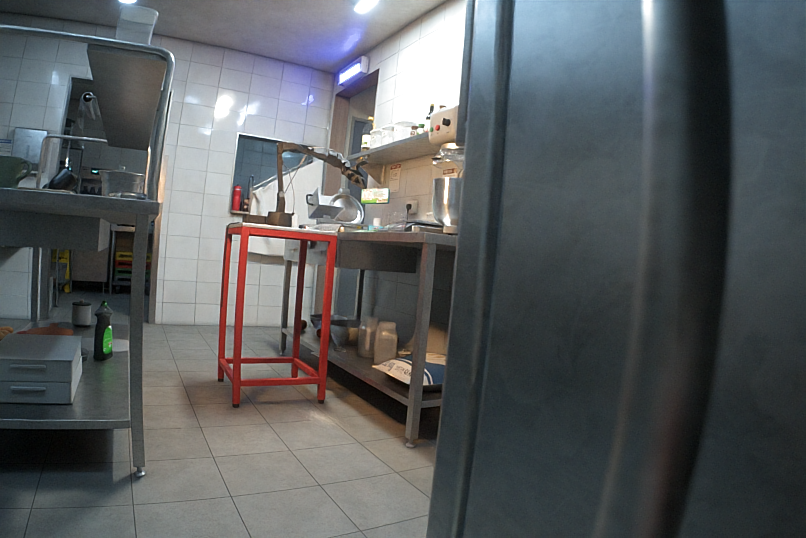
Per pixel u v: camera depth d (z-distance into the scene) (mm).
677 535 112
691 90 107
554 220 361
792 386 207
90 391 1478
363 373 2284
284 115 4375
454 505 442
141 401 1325
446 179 2101
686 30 106
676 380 109
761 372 222
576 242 342
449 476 450
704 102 106
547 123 370
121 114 1873
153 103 1717
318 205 2970
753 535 211
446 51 2990
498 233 432
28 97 3100
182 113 3853
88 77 3361
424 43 3224
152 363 2658
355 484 1523
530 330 376
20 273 3212
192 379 2469
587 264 333
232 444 1712
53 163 3289
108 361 1885
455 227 2004
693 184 107
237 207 4232
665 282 112
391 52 3631
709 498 238
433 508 468
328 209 3041
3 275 3130
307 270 4650
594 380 321
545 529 343
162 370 2548
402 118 3418
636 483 113
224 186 4134
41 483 1130
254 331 4143
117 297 5199
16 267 3189
